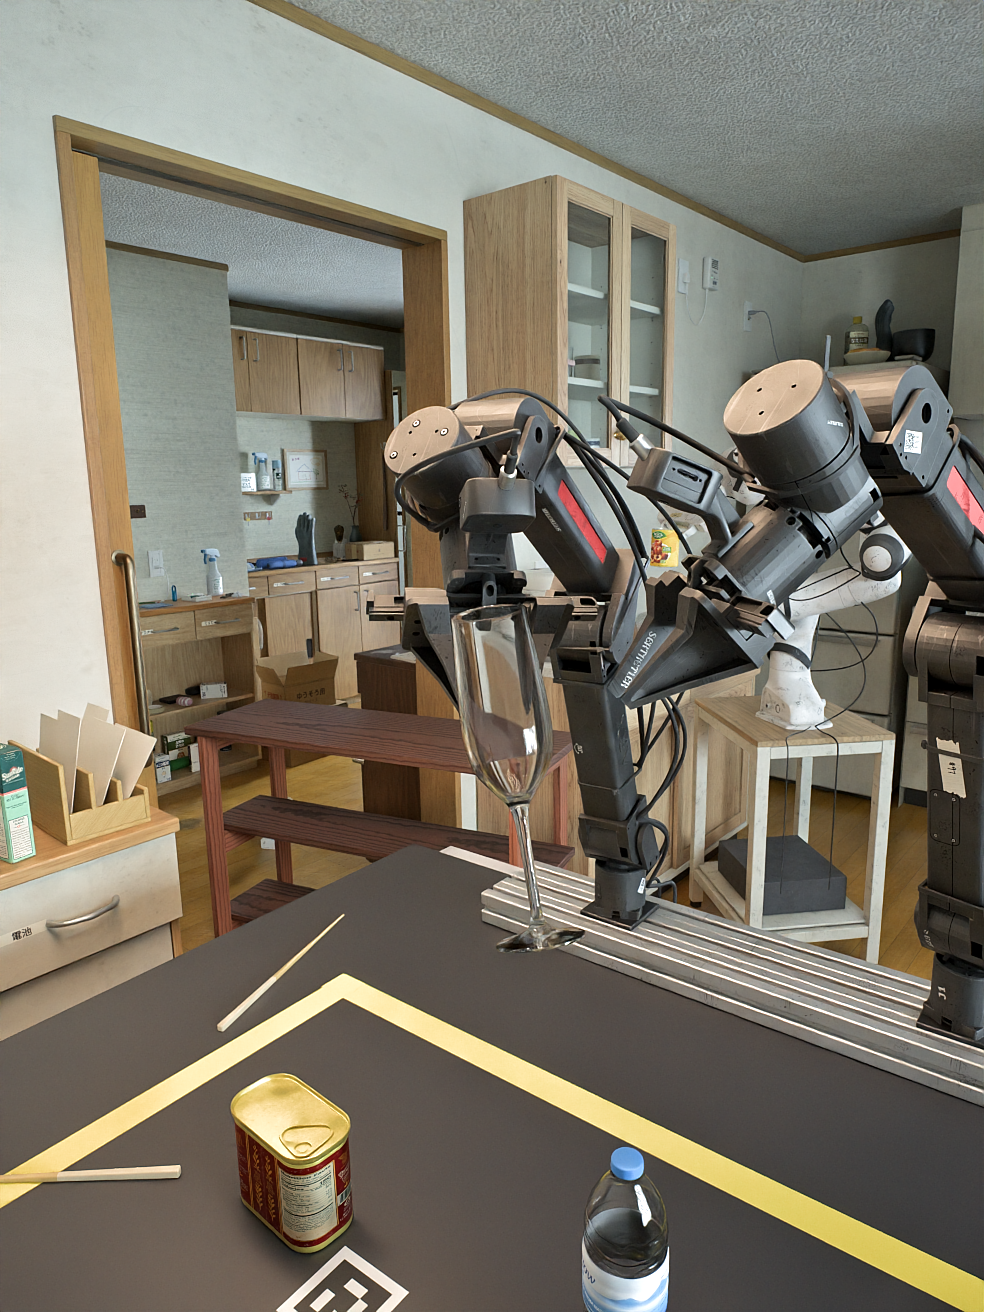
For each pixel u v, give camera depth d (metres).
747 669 0.524
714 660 0.540
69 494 1.662
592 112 2.480
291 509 5.387
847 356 3.582
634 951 0.976
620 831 0.967
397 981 0.984
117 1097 0.801
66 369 1.632
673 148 2.759
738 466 0.555
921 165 2.935
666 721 0.948
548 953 1.038
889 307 3.664
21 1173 0.712
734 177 3.033
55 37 1.550
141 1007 0.941
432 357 2.398
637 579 0.894
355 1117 0.772
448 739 1.935
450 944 1.061
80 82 1.592
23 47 1.513
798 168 2.952
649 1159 0.718
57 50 1.556
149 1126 0.764
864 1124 0.753
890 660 3.492
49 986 1.391
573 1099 0.790
